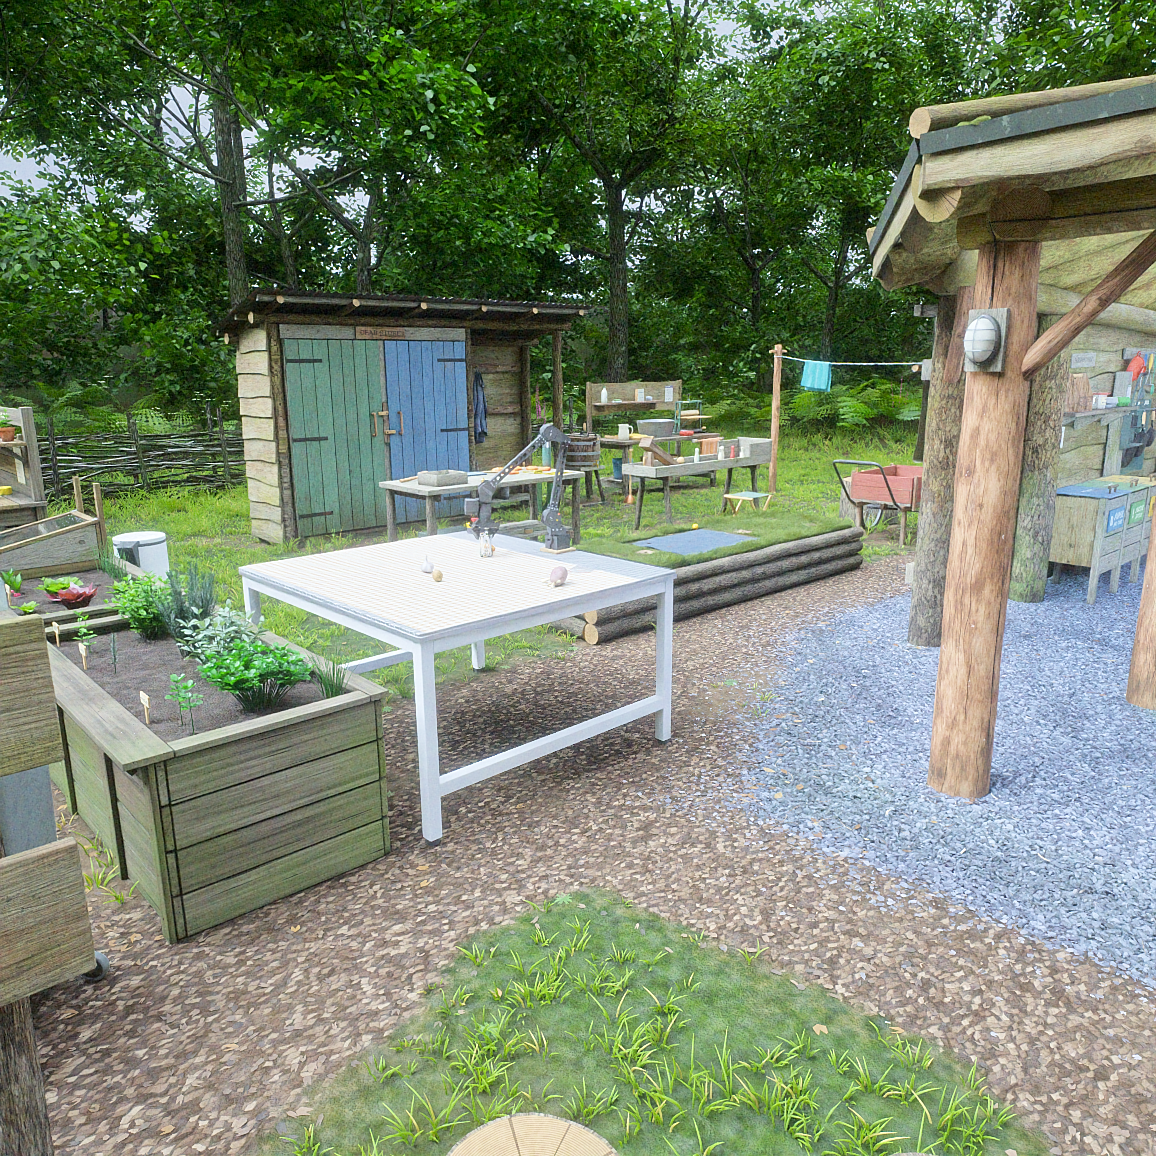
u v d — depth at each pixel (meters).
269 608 6.133
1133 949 2.589
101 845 3.178
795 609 6.141
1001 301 3.068
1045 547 6.190
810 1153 1.922
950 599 3.383
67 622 3.932
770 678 4.813
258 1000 2.397
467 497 9.396
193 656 3.198
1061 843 3.155
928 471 5.138
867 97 17.834
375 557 4.133
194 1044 2.242
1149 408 7.733
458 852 3.118
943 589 5.239
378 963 2.540
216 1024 2.311
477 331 9.886
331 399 8.194
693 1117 2.016
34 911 1.017
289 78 13.768
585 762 3.811
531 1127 1.488
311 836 2.884
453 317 9.161
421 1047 2.226
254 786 2.720
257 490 8.378
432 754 3.089
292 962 2.548
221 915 2.718
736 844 3.155
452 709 4.406
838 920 2.723
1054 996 2.389
